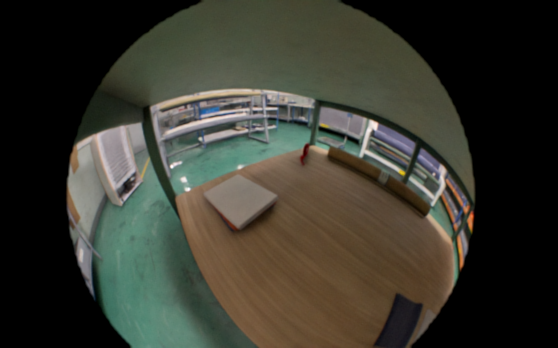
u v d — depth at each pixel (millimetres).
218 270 375
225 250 439
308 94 801
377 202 668
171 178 1287
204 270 366
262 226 536
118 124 93
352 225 535
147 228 705
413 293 172
